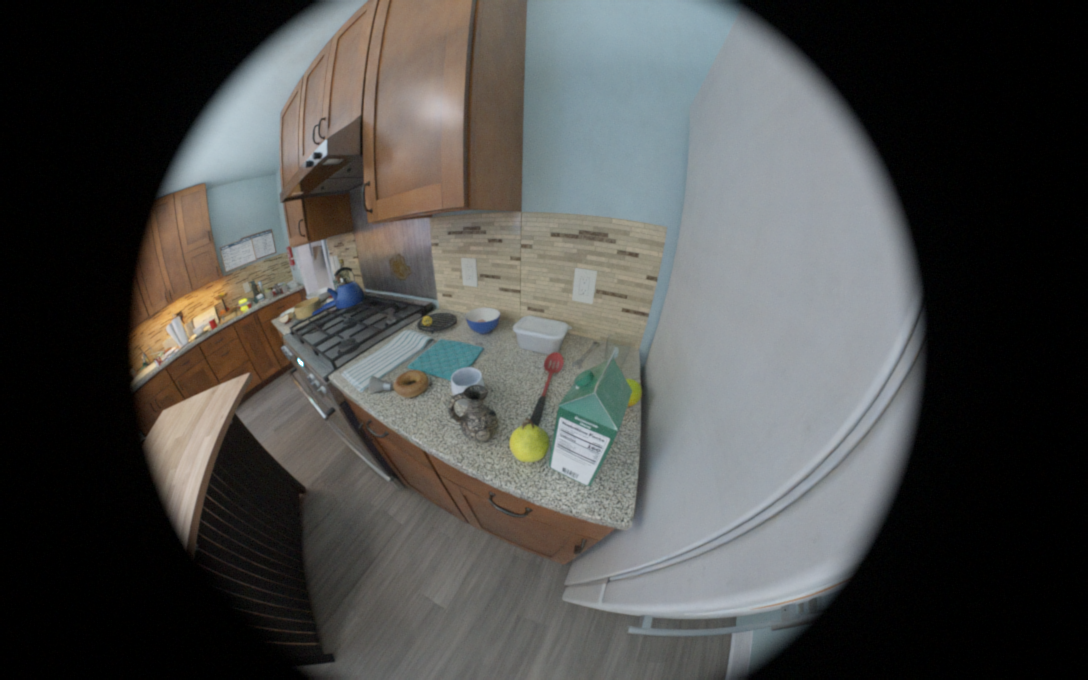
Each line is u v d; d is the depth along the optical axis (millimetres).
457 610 564
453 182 447
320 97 390
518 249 802
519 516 421
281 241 1737
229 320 1074
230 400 405
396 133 425
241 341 1242
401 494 1052
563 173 617
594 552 523
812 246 86
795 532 52
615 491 357
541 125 552
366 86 345
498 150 503
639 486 423
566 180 626
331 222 955
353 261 1246
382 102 377
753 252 181
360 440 755
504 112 459
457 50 255
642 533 296
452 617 530
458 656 367
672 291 559
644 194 557
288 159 649
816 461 63
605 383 295
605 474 391
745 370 183
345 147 424
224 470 332
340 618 355
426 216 841
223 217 892
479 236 834
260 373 1478
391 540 805
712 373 262
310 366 642
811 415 79
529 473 398
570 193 644
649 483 373
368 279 1263
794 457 83
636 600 183
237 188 917
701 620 387
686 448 278
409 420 492
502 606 604
